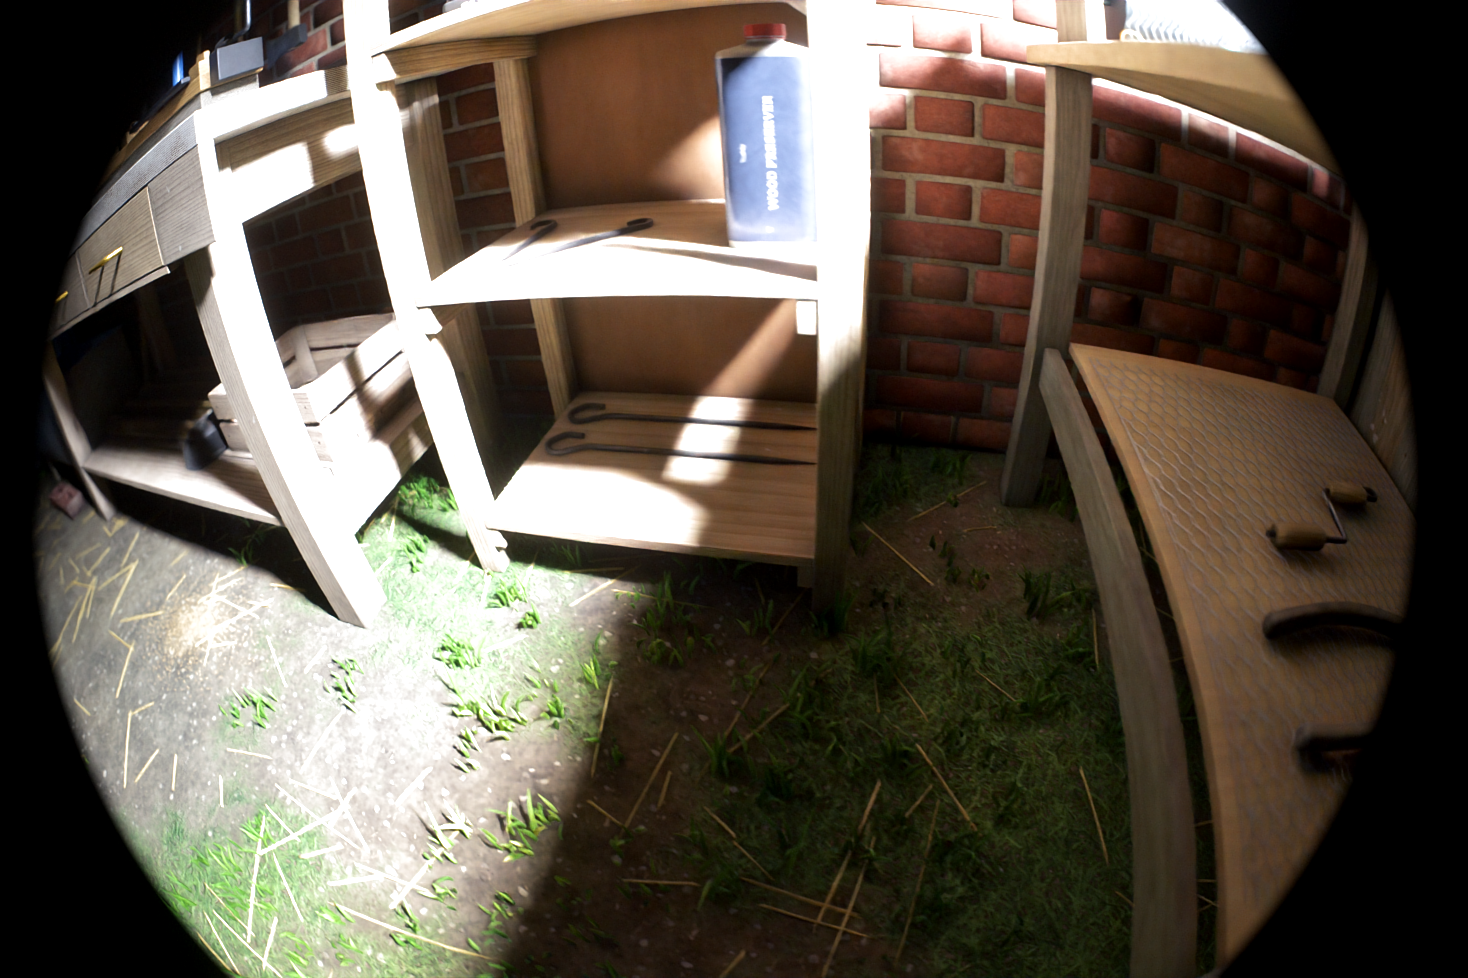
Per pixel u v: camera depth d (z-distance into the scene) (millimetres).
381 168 632
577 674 880
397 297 749
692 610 967
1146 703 427
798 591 983
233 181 558
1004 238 962
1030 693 773
